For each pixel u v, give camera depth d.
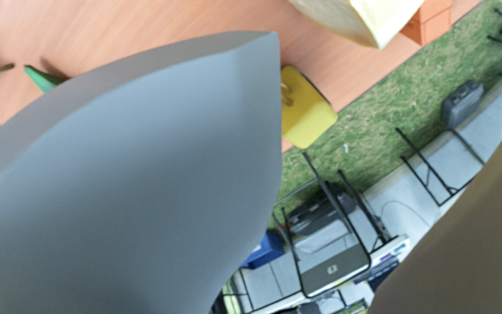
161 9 0.143
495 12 1.092
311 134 0.186
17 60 0.123
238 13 0.163
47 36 0.123
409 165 2.025
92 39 0.140
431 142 2.129
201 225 0.054
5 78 0.126
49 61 0.136
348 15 0.086
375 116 1.534
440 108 1.747
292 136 0.182
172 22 0.153
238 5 0.158
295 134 0.181
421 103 1.600
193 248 0.055
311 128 0.181
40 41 0.123
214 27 0.165
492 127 1.764
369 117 1.521
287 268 2.546
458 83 1.547
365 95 1.356
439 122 1.916
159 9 0.143
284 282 2.493
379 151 1.893
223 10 0.158
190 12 0.152
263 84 0.054
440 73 1.414
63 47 0.134
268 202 0.085
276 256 2.336
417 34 0.161
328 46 0.205
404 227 2.021
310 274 1.333
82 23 0.129
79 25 0.129
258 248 2.172
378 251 1.380
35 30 0.116
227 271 0.080
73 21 0.125
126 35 0.148
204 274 0.066
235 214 0.064
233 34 0.051
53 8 0.113
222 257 0.071
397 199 2.165
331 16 0.111
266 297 2.527
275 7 0.166
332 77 0.233
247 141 0.053
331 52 0.211
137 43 0.155
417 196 2.053
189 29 0.161
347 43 0.208
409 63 1.262
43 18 0.114
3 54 0.114
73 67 0.147
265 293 2.556
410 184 2.138
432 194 1.803
